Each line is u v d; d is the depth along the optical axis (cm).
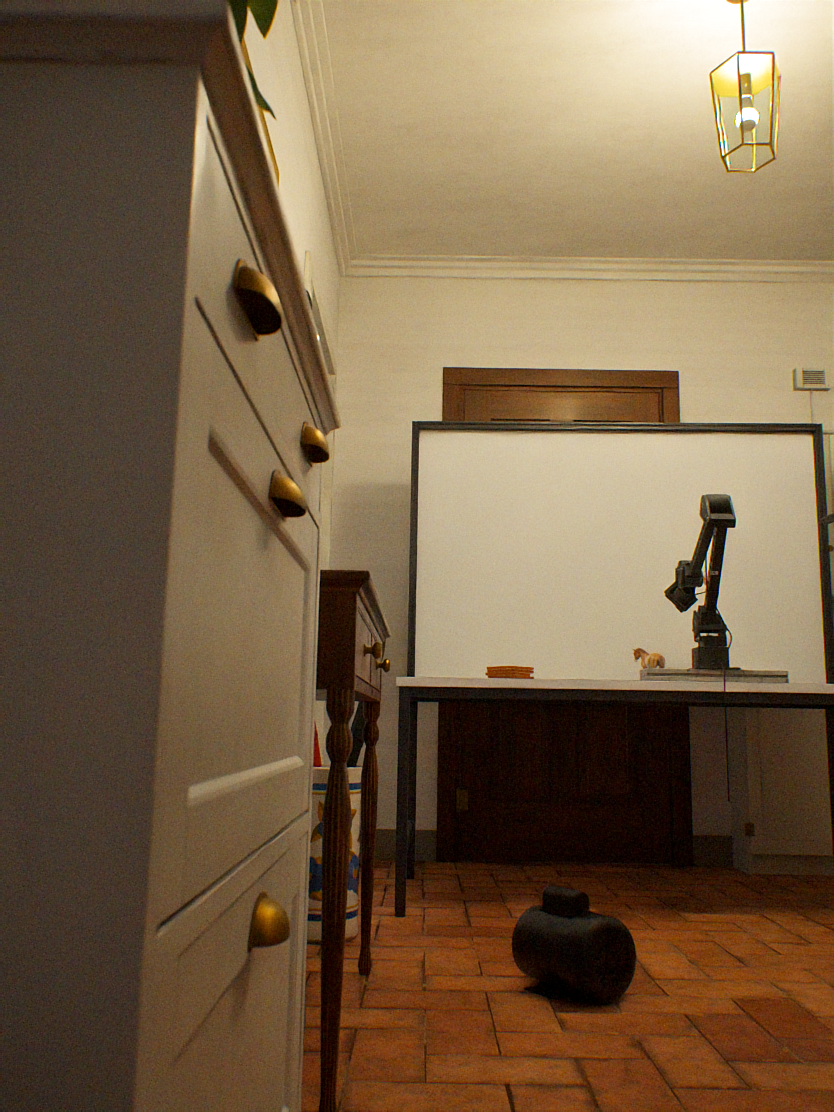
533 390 440.9
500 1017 193.2
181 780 56.9
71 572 52.4
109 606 52.1
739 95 263.9
